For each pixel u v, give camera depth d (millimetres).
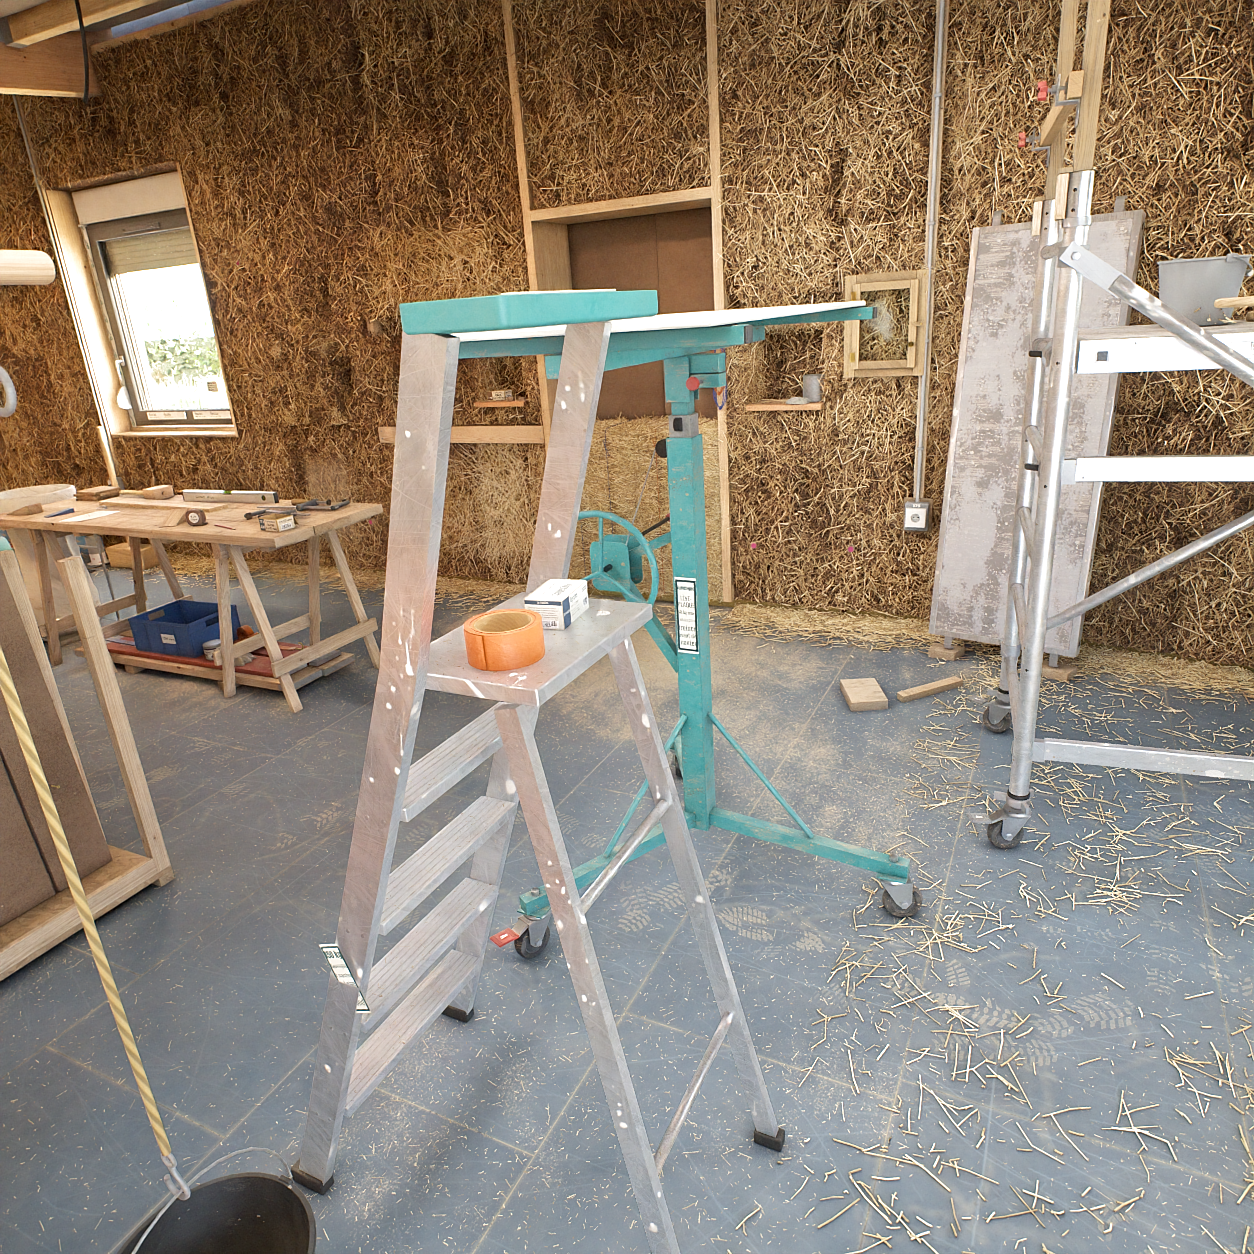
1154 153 3065
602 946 2198
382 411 5134
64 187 5758
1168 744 2945
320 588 5440
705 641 2213
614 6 3793
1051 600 3434
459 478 5065
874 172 3574
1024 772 2364
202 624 4130
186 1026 2038
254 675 3908
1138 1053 1788
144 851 2754
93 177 5551
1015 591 2814
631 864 2515
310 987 2132
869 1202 1531
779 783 2879
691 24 3704
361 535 5527
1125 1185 1531
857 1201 1537
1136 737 3004
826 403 3964
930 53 3331
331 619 4840
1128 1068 1756
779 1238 1485
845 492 4078
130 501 4246
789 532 4257
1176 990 1937
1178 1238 1441
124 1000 2133
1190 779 2734
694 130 3823
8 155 5767
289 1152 1706
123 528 3738
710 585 4511
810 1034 1891
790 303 3930
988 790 2754
